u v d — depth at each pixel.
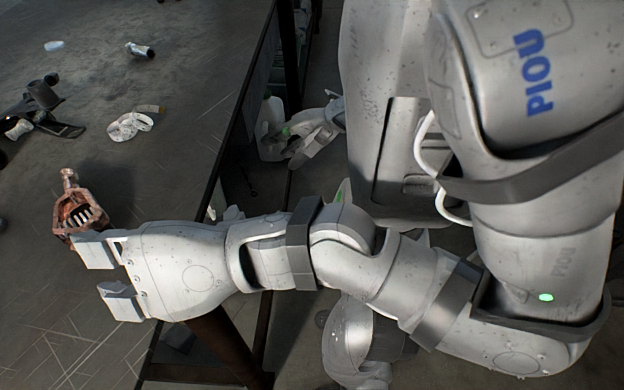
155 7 0.856
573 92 0.124
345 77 0.259
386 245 0.238
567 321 0.202
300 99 1.533
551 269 0.170
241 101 0.663
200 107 0.582
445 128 0.158
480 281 0.228
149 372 0.949
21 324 0.354
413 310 0.235
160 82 0.636
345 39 0.252
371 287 0.235
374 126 0.245
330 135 0.643
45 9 0.873
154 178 0.480
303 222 0.247
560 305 0.190
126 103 0.598
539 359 0.216
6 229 0.433
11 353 0.336
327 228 0.238
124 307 0.301
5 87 0.645
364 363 0.530
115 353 0.332
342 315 0.478
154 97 0.606
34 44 0.752
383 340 0.447
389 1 0.184
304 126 0.627
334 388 1.008
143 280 0.269
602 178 0.141
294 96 1.496
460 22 0.131
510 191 0.146
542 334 0.208
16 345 0.341
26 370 0.325
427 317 0.226
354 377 0.588
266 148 1.321
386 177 0.283
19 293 0.376
